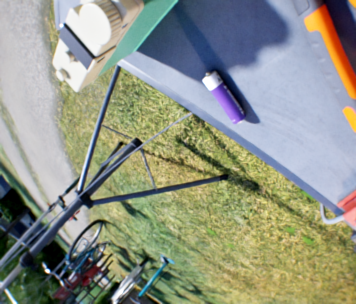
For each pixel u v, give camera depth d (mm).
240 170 1291
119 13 160
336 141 209
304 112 213
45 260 32136
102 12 152
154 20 221
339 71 148
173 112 1316
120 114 1605
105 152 2090
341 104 161
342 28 149
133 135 1673
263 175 1230
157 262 3447
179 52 250
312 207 1163
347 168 218
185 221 2056
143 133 1592
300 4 138
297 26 169
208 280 2762
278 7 168
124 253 4368
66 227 7193
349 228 1090
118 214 2988
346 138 201
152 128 1506
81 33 180
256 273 1975
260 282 2040
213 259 2262
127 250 4078
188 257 2563
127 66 306
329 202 257
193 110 292
